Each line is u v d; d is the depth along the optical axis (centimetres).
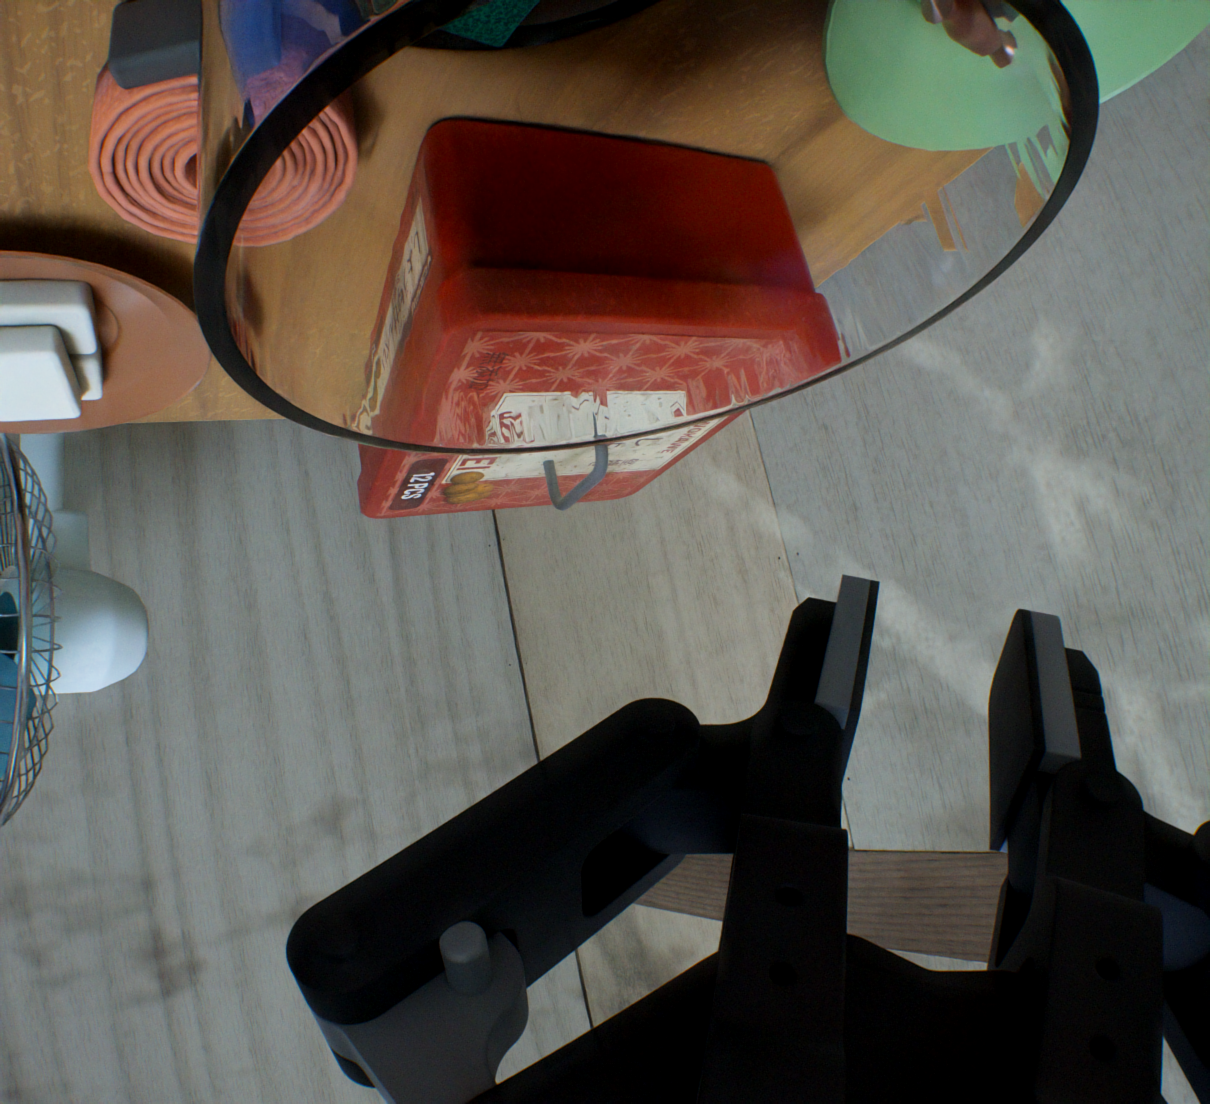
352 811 84.1
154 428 85.5
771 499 57.3
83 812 71.9
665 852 11.2
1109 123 33.3
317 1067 74.5
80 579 59.0
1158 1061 6.1
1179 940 8.7
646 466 45.7
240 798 79.3
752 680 60.2
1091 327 35.6
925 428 45.0
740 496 60.1
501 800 9.7
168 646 80.2
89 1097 64.1
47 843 69.5
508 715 95.2
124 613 60.6
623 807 9.8
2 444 47.6
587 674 83.2
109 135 21.5
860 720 50.9
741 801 10.6
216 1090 69.5
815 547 53.6
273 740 82.5
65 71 21.7
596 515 79.2
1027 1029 6.9
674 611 68.7
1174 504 32.8
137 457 83.8
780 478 56.1
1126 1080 6.0
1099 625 36.4
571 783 10.0
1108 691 36.1
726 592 62.3
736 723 11.5
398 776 87.4
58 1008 65.5
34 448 60.4
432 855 9.0
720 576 62.8
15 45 20.1
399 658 91.3
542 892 9.2
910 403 45.8
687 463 65.6
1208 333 30.8
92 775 73.3
